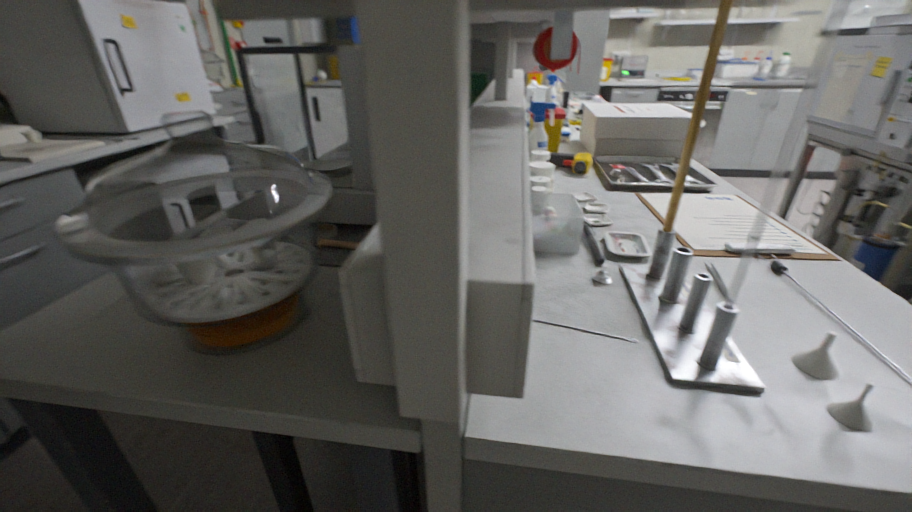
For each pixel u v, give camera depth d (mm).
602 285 597
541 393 414
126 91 1659
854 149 1866
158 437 1422
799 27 3920
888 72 1671
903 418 379
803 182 3853
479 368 316
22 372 453
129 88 1649
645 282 587
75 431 535
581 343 482
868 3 3746
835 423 376
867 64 1775
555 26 569
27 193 1315
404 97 199
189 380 438
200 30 2872
